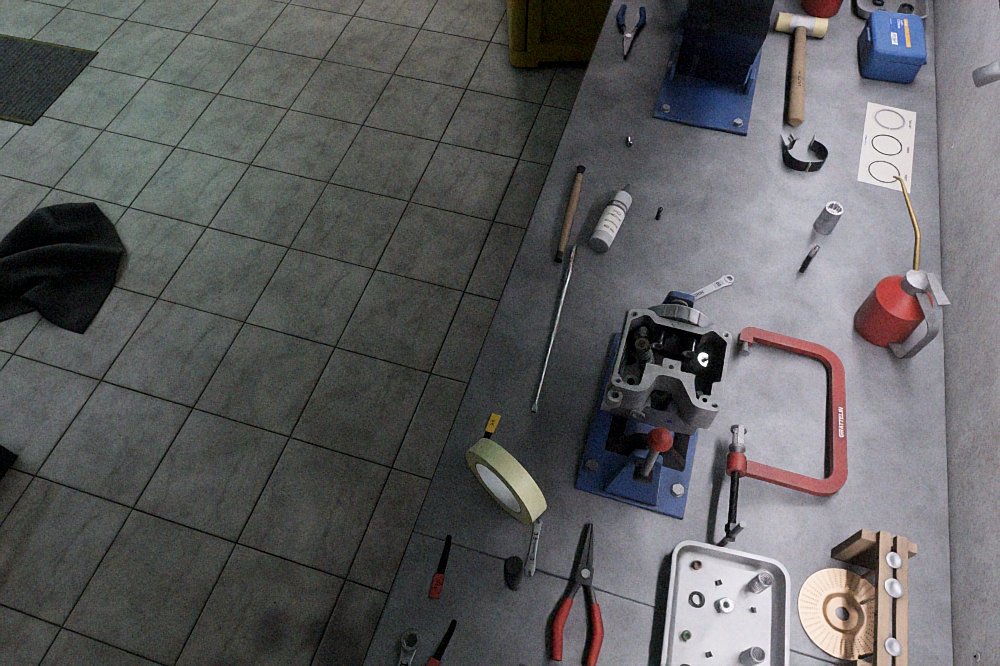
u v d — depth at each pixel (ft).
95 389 6.543
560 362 3.279
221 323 6.920
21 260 6.906
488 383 3.223
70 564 5.687
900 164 3.945
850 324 3.383
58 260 7.018
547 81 8.828
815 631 2.640
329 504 5.940
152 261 7.337
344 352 6.735
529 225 3.727
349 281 7.185
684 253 3.619
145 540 5.787
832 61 4.432
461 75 8.899
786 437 3.072
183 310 7.005
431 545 2.831
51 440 6.266
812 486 2.847
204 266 7.298
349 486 6.023
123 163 8.102
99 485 6.041
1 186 7.920
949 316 3.327
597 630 2.619
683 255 3.613
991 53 3.618
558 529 2.863
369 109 8.569
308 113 8.543
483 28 9.412
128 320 6.945
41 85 8.812
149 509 5.926
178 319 6.948
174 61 9.079
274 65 9.025
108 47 9.240
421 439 6.251
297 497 5.974
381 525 5.842
